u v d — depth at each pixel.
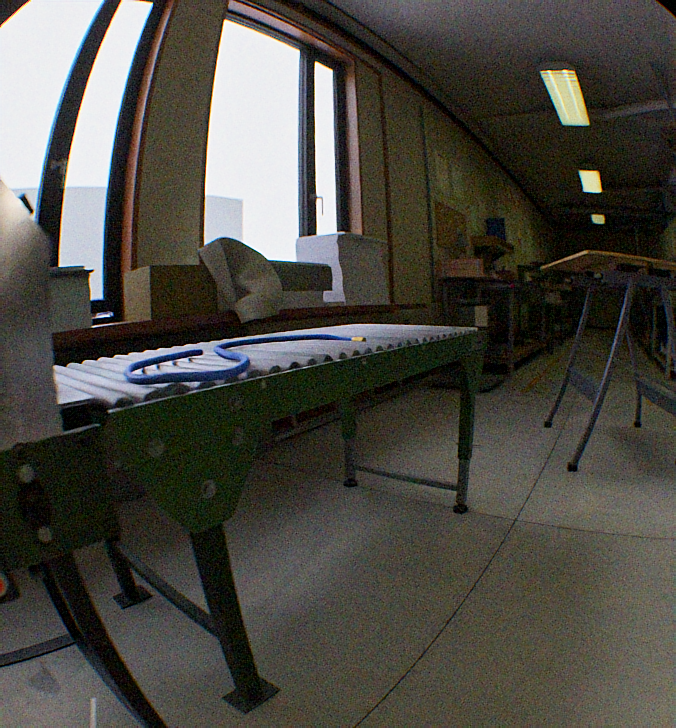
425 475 1.514
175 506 0.416
